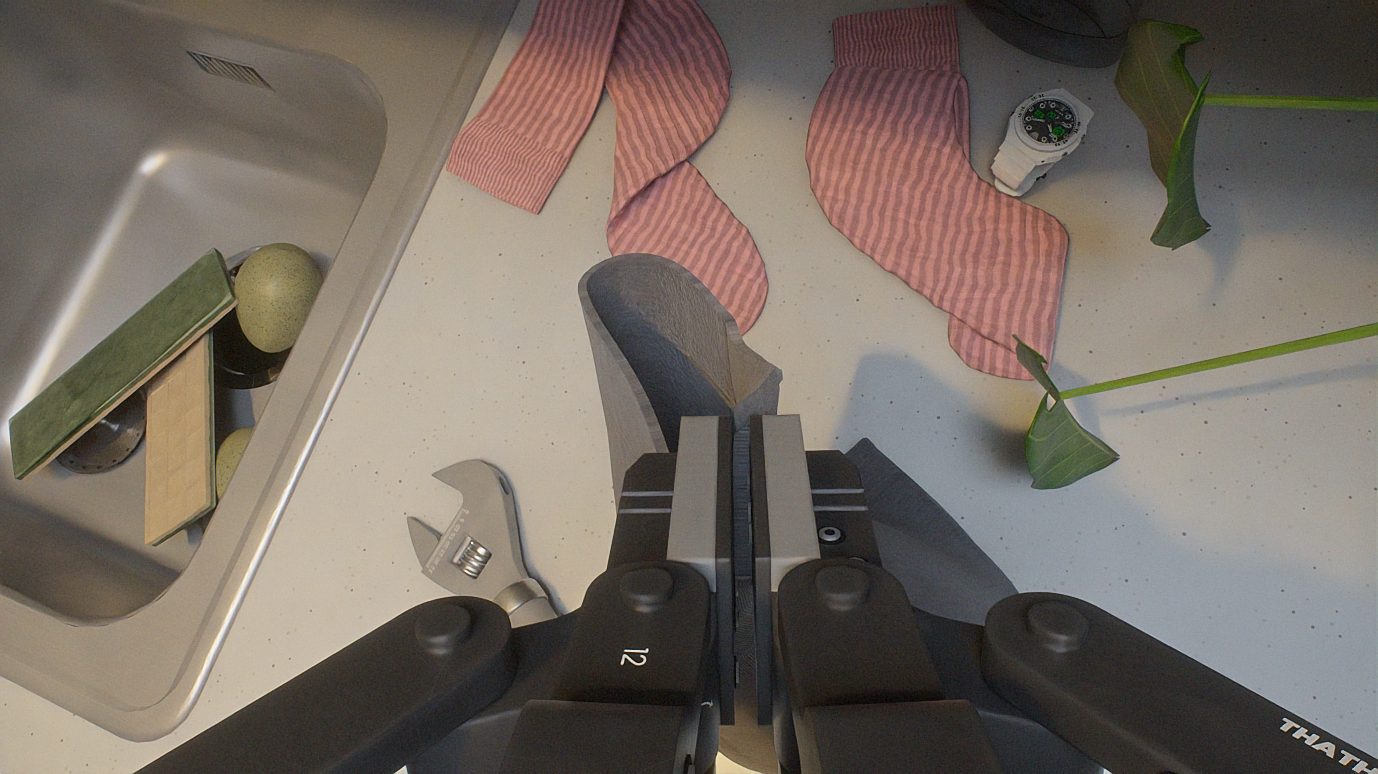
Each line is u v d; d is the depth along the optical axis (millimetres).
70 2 639
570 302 501
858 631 88
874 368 462
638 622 91
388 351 513
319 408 508
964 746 68
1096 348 445
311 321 525
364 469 498
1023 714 85
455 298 514
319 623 480
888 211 472
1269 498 414
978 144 482
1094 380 441
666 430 283
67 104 721
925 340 461
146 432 727
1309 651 396
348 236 535
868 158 474
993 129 483
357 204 745
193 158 786
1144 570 416
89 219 766
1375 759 72
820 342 470
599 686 83
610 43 518
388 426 501
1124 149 467
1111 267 453
